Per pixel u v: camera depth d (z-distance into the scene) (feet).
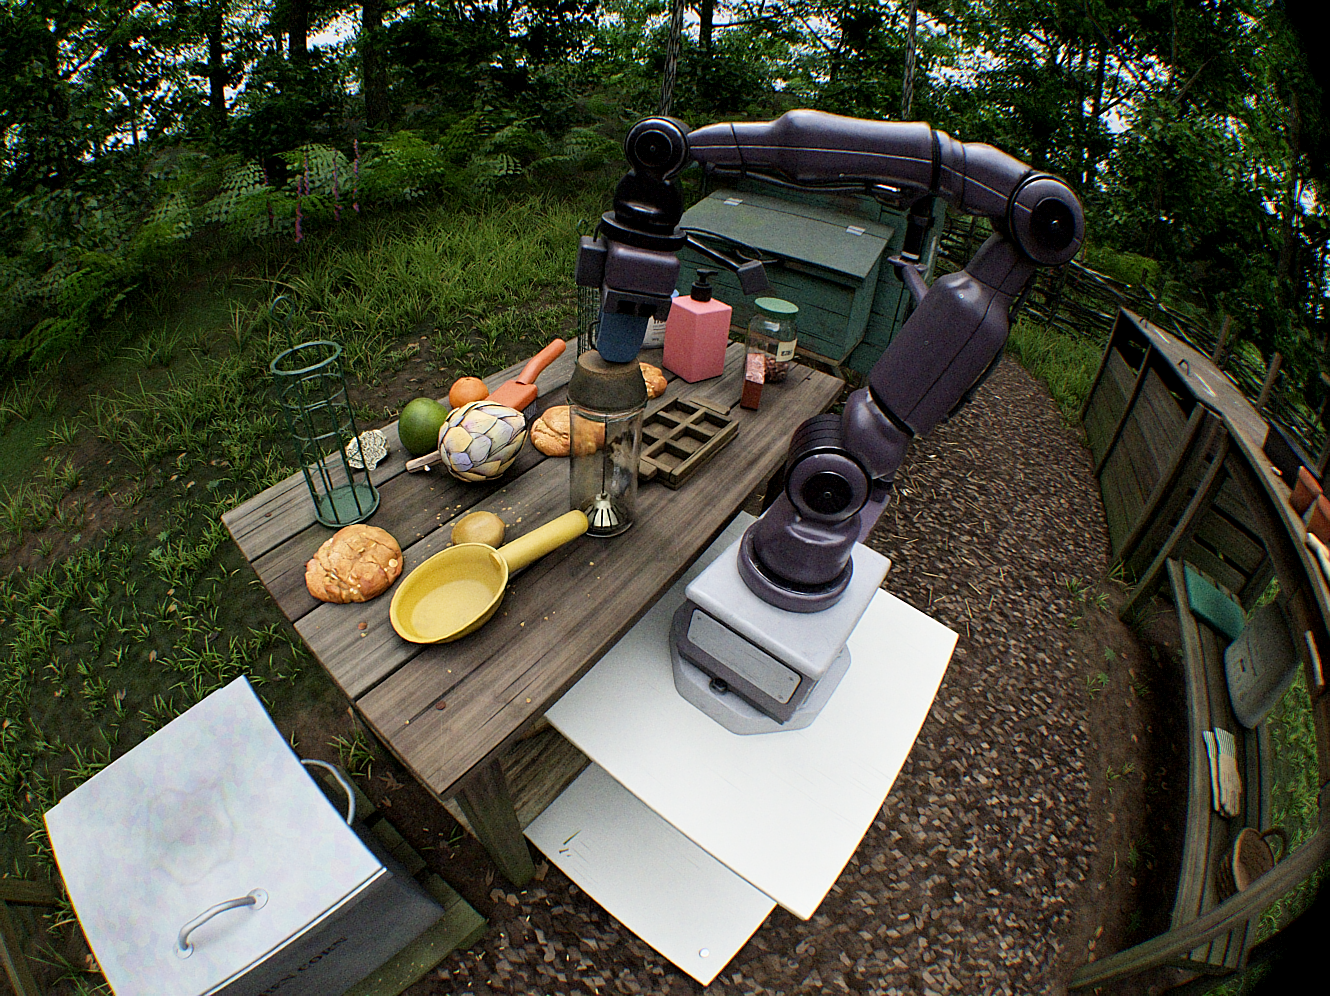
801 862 1.452
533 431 2.388
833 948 2.243
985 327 1.037
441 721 1.319
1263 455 1.918
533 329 9.721
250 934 1.123
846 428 1.385
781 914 2.509
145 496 5.767
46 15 3.977
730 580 1.801
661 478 2.137
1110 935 1.441
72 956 1.401
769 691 1.692
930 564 4.986
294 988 1.374
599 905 2.656
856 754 1.774
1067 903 1.895
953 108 47.061
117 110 32.740
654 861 2.855
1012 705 3.502
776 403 2.706
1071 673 3.618
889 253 4.374
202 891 1.201
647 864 2.840
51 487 5.869
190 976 0.906
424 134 22.214
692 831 1.591
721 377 2.928
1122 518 4.837
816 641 1.578
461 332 9.709
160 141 16.572
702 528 1.941
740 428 2.497
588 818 3.114
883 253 4.417
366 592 1.608
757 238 4.300
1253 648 1.676
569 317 10.277
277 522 1.930
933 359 1.145
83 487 5.887
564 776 2.580
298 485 2.121
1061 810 2.569
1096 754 2.852
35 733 2.848
